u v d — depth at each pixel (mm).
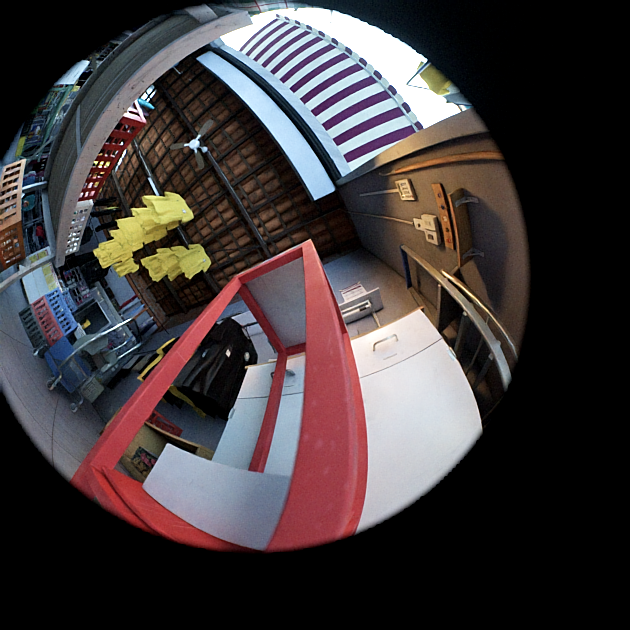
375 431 238
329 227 2595
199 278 4102
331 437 55
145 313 5012
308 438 61
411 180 558
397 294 1132
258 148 2396
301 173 1792
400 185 666
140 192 3766
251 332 1924
